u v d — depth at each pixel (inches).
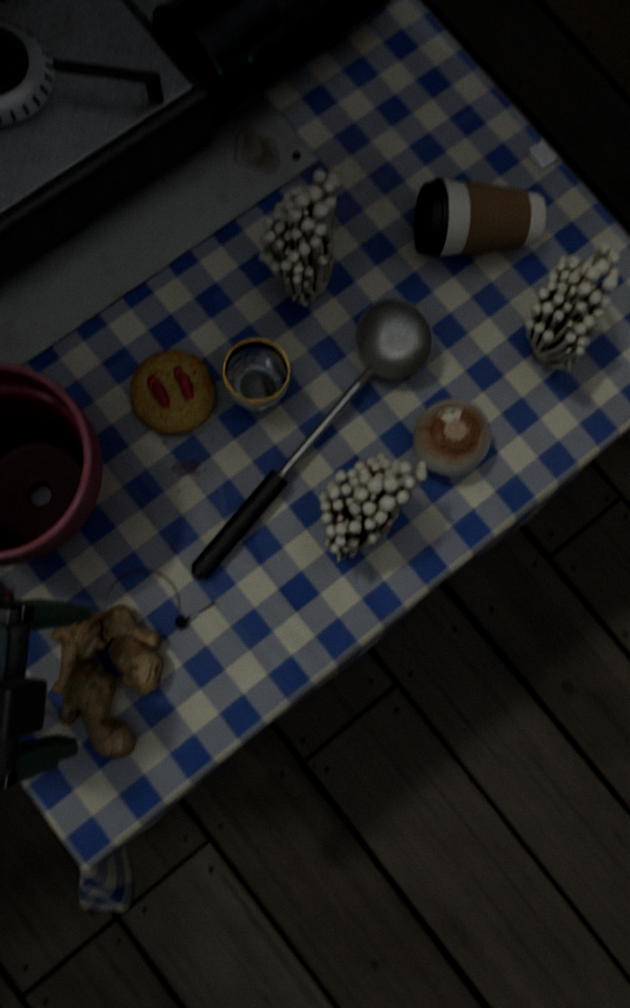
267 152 29.61
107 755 25.11
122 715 26.10
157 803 25.70
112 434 27.66
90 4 26.82
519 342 29.08
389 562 27.47
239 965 51.96
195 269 28.87
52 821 25.47
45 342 27.93
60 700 26.08
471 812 54.31
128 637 25.56
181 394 27.19
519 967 52.80
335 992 51.93
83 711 24.95
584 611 57.05
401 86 30.57
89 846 25.37
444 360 28.78
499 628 56.50
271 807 53.65
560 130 63.50
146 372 27.23
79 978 51.25
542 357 28.58
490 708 55.57
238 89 27.31
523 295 29.41
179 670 26.44
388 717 55.07
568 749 55.39
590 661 56.47
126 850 29.68
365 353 28.24
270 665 26.63
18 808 52.81
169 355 27.44
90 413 27.74
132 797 25.69
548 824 54.47
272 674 26.58
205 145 29.54
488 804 54.46
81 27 26.66
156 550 27.07
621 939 53.47
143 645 25.57
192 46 29.37
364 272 29.20
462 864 53.70
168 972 51.65
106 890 27.41
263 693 26.46
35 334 27.95
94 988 51.20
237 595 26.97
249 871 52.89
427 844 53.80
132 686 25.44
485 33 64.59
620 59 64.94
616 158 63.37
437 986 52.33
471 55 64.27
